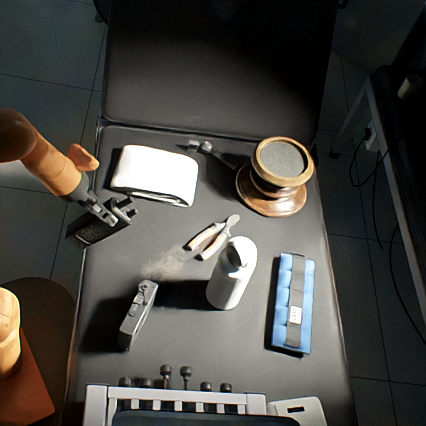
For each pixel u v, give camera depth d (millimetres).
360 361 2144
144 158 1754
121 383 1335
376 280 2368
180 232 1683
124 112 1880
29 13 2899
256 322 1563
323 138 2789
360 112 2498
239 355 1499
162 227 1680
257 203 1772
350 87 3047
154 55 1859
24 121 1134
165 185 1705
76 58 2782
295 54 1920
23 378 1574
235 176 1844
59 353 1641
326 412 1454
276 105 1942
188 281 1595
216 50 1884
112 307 1508
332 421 1444
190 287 1585
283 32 1901
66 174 1229
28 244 2163
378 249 2462
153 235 1659
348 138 2619
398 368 2158
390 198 2645
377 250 2458
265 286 1633
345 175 2675
